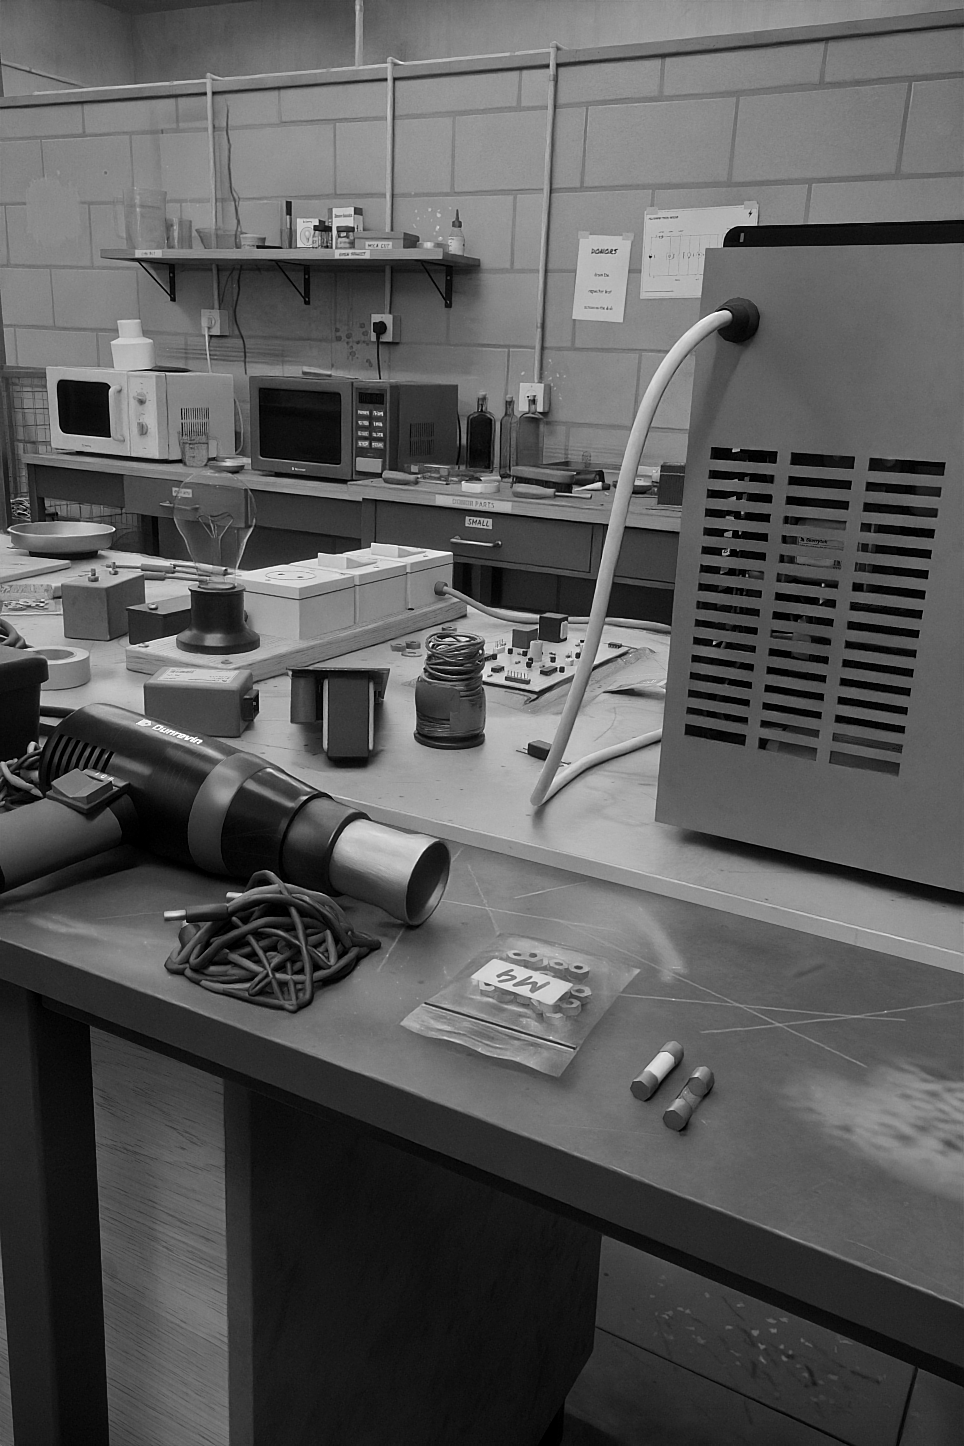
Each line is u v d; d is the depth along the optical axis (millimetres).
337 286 3569
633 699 871
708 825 593
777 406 530
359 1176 766
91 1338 628
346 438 3134
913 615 667
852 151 2807
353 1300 788
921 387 500
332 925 479
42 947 496
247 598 946
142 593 1026
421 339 3472
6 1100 574
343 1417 804
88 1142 599
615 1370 1362
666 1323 1430
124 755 563
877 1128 401
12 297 4229
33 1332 608
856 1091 420
